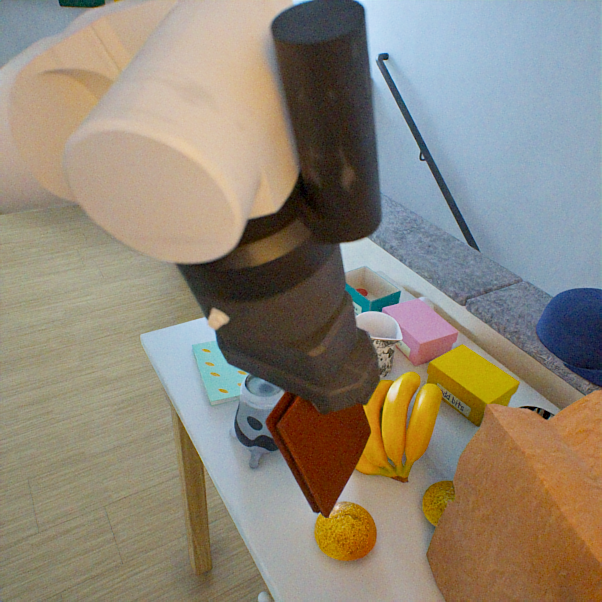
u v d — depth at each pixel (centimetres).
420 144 245.4
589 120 182.2
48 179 23.7
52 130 24.0
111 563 133.8
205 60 18.2
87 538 138.8
